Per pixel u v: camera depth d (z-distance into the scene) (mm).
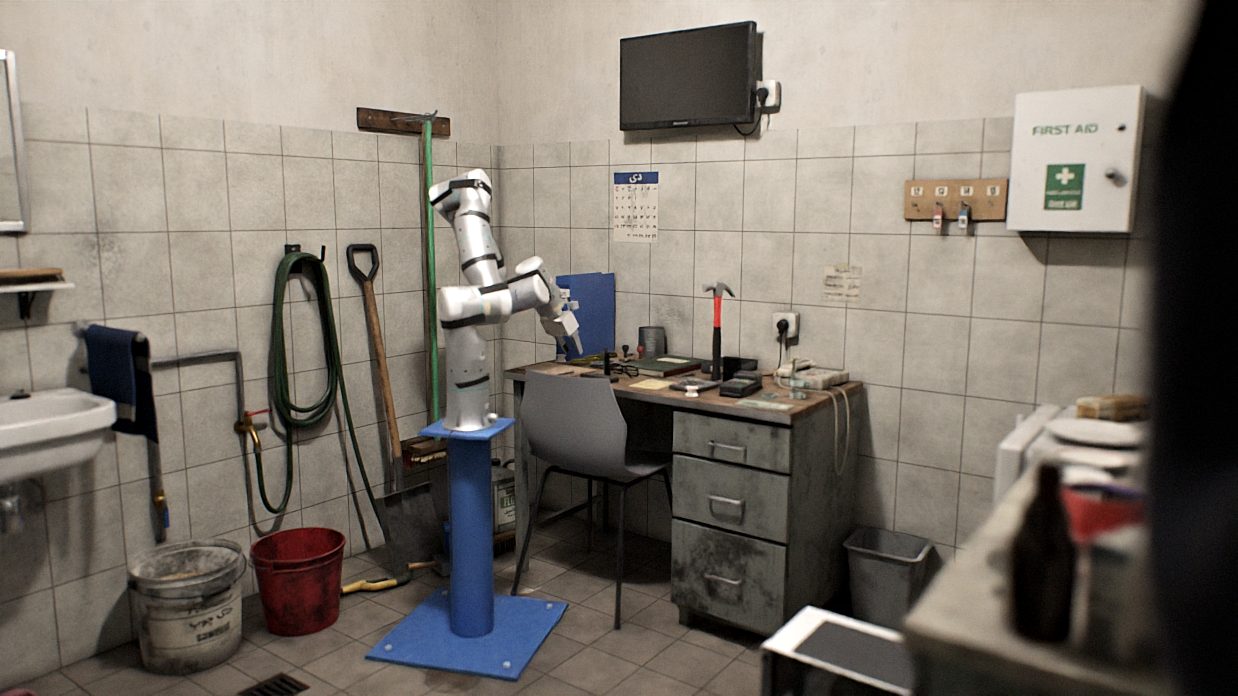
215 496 2791
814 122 2856
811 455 2525
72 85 2349
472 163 3580
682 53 3003
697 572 2632
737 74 2888
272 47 2815
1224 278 430
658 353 3220
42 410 2252
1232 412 430
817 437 2550
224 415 2790
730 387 2579
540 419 2809
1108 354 2421
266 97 2814
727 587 2574
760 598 2511
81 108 2366
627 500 3514
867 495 2897
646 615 2798
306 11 2903
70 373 2406
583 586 3013
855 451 2832
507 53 3614
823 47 2807
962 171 2592
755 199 3009
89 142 2390
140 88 2493
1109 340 2415
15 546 2334
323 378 3085
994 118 2521
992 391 2618
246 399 2848
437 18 3366
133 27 2462
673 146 3180
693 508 2612
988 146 2540
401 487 3176
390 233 3268
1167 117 462
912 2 2626
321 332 3060
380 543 3370
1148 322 471
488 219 2617
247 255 2803
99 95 2407
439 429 2531
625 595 2944
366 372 3237
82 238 2398
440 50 3394
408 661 2482
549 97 3509
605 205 3398
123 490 2553
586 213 3459
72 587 2463
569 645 2602
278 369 2845
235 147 2736
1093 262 2415
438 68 3394
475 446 2535
